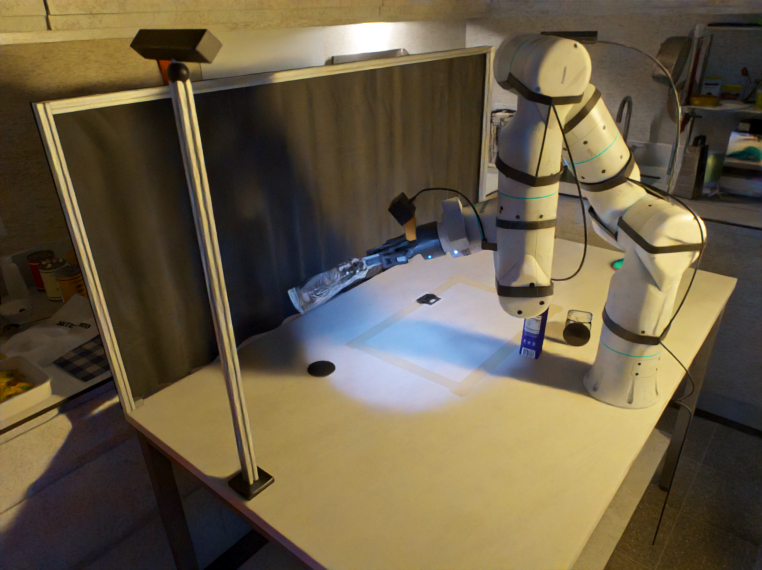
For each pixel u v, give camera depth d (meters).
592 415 1.155
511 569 0.844
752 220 2.069
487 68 1.947
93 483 1.344
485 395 1.224
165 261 1.207
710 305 1.556
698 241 1.011
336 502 0.969
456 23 3.056
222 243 1.309
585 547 1.612
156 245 1.171
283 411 1.194
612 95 2.781
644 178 2.662
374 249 1.225
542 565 0.848
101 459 1.343
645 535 1.914
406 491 0.987
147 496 1.482
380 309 1.589
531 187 0.935
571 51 0.826
